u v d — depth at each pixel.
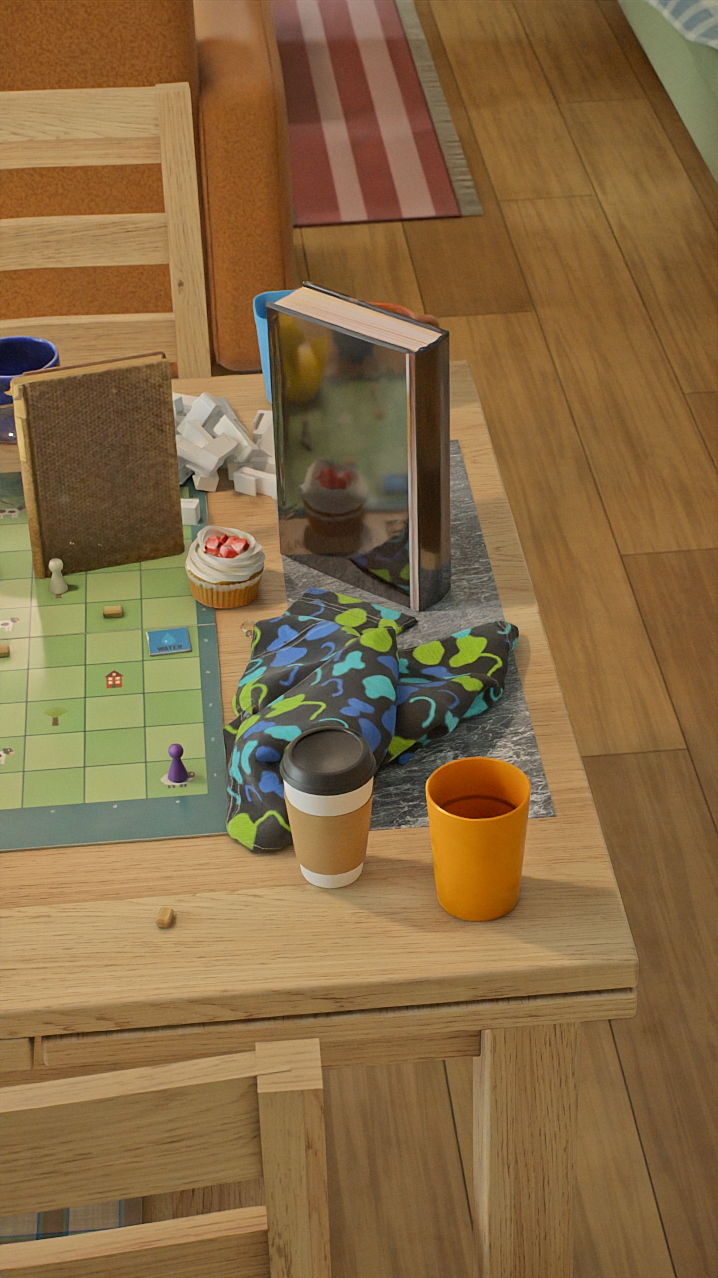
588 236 4.405
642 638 3.295
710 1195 2.443
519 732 1.845
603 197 4.551
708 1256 2.376
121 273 3.558
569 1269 1.853
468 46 5.254
